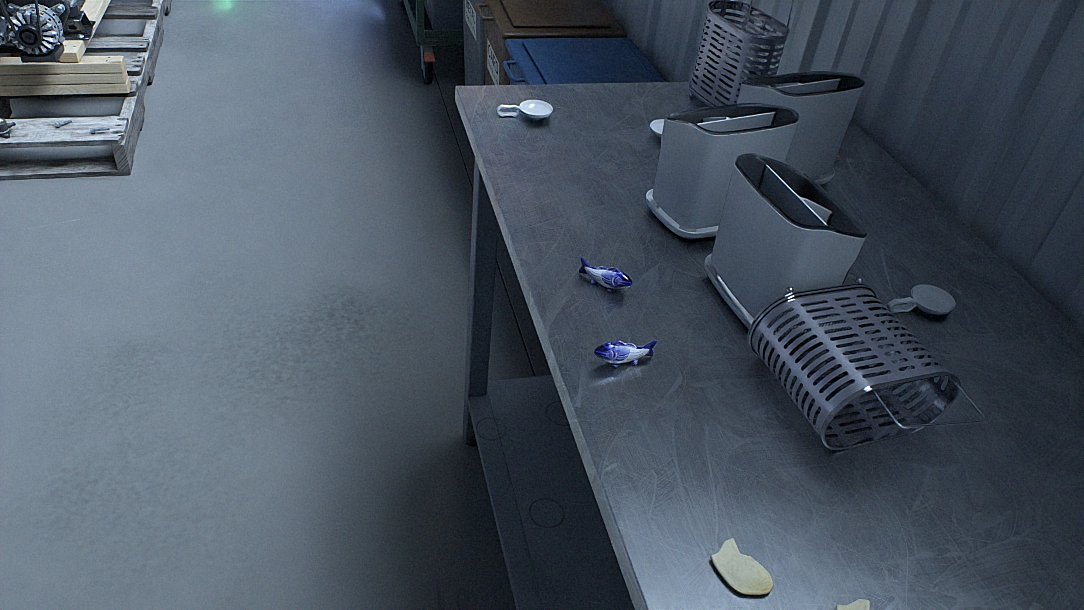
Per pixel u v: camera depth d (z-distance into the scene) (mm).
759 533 782
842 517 806
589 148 1326
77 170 2707
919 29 1353
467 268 2533
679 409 897
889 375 832
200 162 2849
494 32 2544
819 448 873
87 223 2526
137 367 2090
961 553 786
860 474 850
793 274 930
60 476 1820
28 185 2649
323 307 2332
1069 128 1100
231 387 2068
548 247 1106
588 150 1320
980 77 1237
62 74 2801
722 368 954
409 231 2653
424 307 2373
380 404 2071
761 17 1428
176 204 2646
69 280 2318
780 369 963
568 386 908
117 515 1758
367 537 1775
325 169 2890
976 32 1242
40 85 2807
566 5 2564
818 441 880
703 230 1164
